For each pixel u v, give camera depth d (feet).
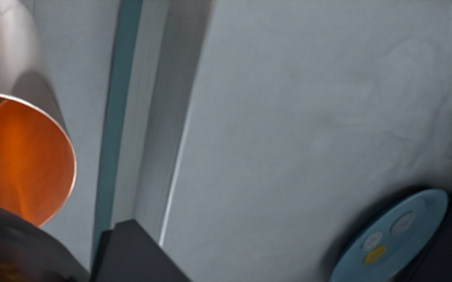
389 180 1.327
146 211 1.054
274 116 0.952
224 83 0.845
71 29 0.858
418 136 1.263
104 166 1.398
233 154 0.963
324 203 1.231
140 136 1.115
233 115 0.900
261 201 1.099
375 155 1.212
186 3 0.803
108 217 1.433
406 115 1.173
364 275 1.618
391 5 0.919
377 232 1.450
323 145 1.082
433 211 1.552
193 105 0.843
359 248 1.468
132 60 1.137
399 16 0.948
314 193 1.181
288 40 0.853
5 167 0.782
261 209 1.117
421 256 1.731
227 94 0.863
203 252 1.115
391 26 0.955
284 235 1.234
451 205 1.601
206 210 1.028
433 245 1.681
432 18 1.002
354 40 0.929
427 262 1.708
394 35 0.976
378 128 1.146
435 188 1.520
